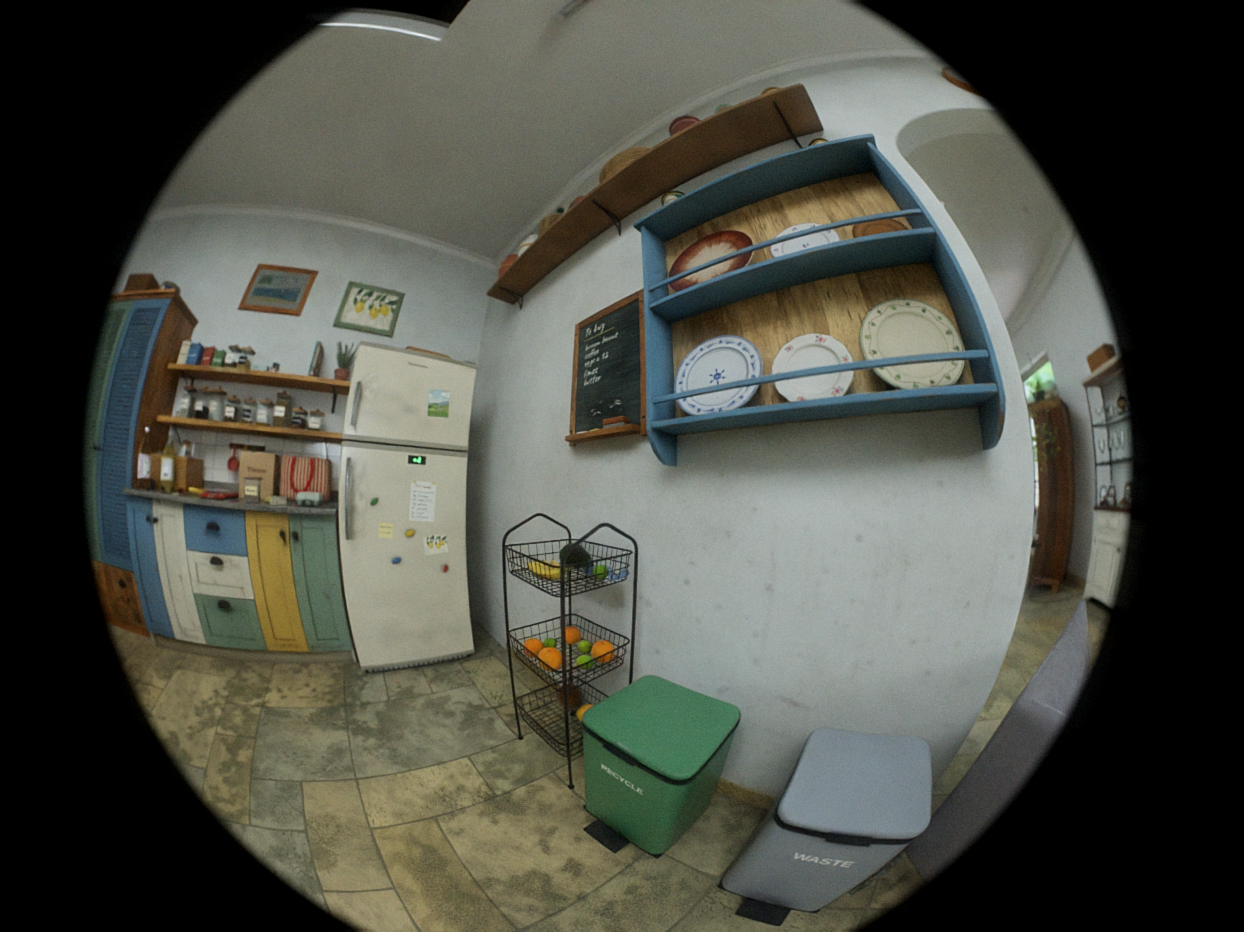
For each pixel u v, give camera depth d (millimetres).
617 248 1112
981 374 242
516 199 1554
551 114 870
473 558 1999
